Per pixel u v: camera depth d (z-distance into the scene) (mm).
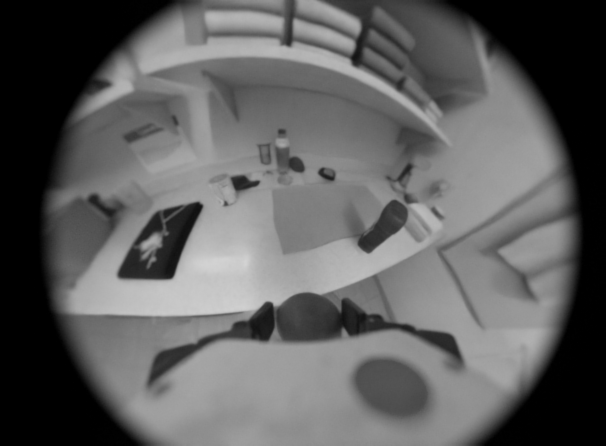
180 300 161
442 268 476
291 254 276
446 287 443
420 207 363
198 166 377
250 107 278
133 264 136
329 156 548
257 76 151
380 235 202
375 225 204
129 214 247
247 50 65
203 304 173
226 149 378
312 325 72
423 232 328
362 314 66
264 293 215
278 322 81
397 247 332
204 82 119
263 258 260
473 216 297
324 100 317
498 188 175
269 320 81
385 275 992
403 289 781
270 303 94
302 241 296
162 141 215
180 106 170
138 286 137
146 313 115
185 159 319
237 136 353
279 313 88
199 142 302
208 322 692
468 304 306
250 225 310
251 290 213
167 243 197
